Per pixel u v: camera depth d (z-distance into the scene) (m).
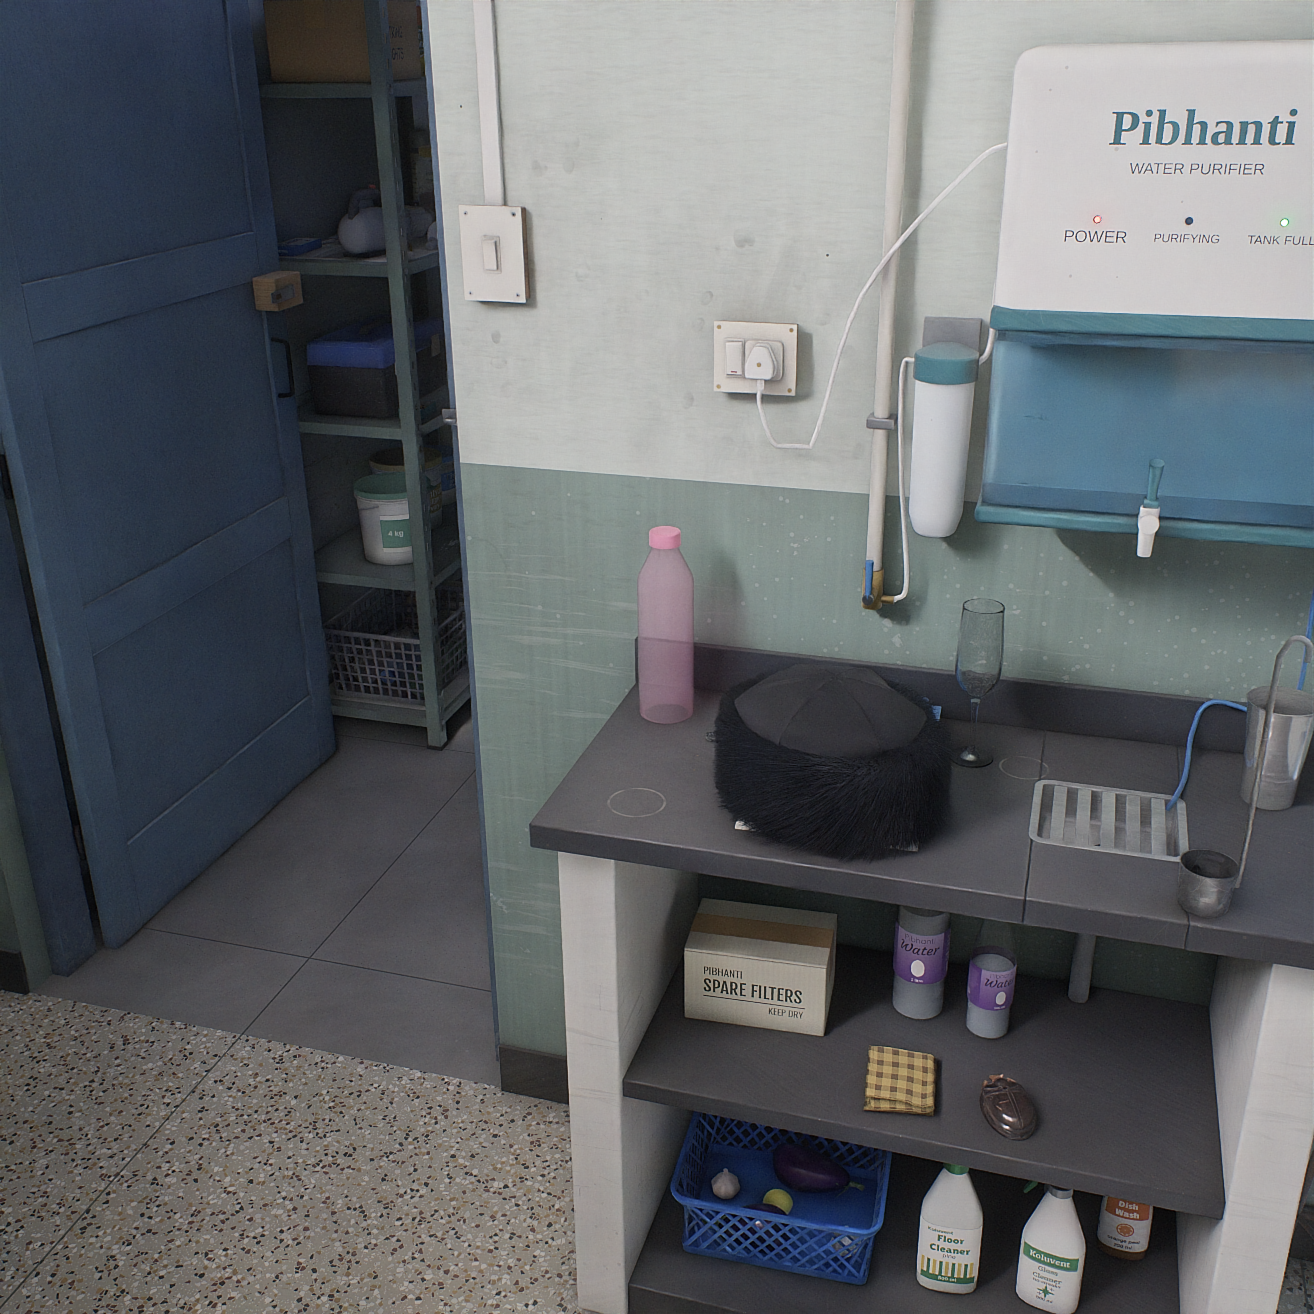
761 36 1.729
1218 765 1.850
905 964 1.993
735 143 1.786
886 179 1.721
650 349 1.923
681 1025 2.018
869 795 1.608
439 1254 2.196
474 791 3.529
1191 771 1.836
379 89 3.088
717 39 1.745
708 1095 1.886
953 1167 1.963
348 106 3.729
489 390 2.017
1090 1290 2.049
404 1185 2.327
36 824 2.712
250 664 3.298
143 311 2.785
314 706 3.584
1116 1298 2.036
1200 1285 1.848
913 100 1.707
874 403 1.832
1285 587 1.801
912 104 1.709
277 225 3.470
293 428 3.349
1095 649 1.904
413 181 3.919
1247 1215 1.696
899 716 1.673
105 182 2.655
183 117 2.854
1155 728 1.898
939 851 1.664
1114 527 1.610
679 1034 2.000
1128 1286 2.055
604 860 1.771
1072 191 1.487
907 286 1.792
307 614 3.502
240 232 3.079
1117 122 1.450
